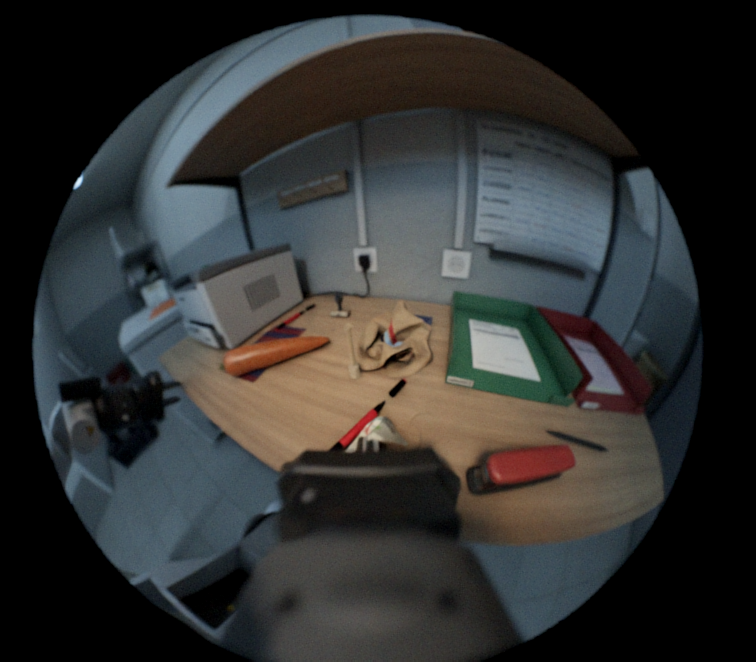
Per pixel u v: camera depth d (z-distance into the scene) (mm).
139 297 1607
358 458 105
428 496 69
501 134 210
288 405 289
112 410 125
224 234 730
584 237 258
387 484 81
